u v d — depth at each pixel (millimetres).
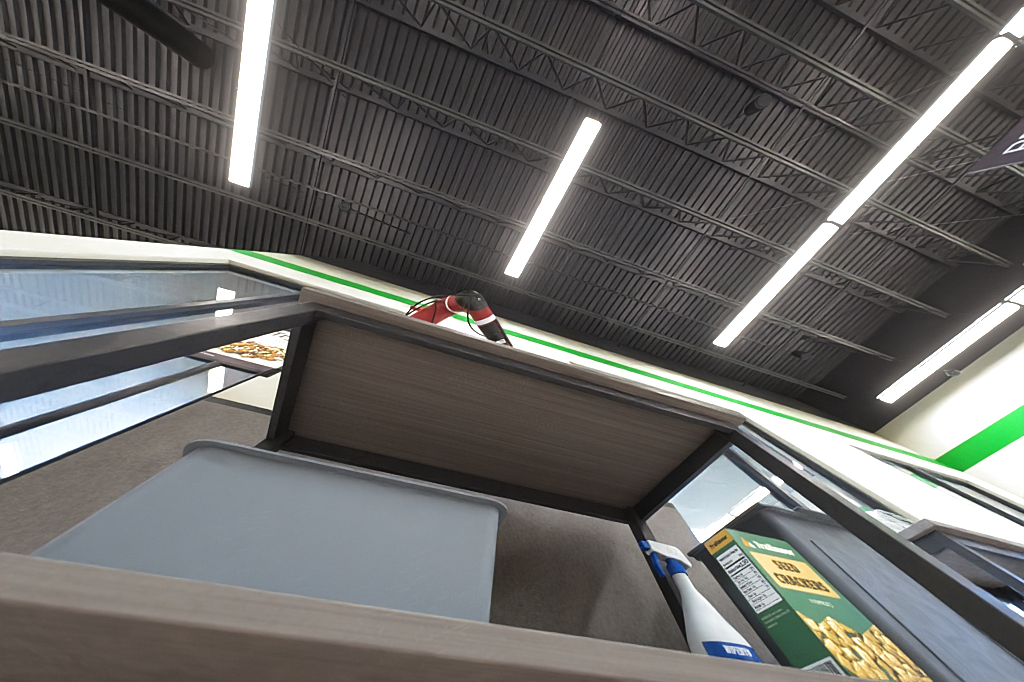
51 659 156
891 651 309
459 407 712
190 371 708
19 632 142
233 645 151
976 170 2367
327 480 332
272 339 1002
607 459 794
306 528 277
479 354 609
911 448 4873
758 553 393
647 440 765
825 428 4112
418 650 159
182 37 3684
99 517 236
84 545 217
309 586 237
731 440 685
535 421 733
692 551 750
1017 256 4819
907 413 5101
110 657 155
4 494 509
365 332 622
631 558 815
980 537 1034
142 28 3440
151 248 2107
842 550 615
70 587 141
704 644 407
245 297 1884
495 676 172
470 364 659
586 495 857
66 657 155
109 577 148
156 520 246
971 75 3022
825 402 6253
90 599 139
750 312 4139
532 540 767
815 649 294
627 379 3091
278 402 641
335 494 319
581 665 176
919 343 5379
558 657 177
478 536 327
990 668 443
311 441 741
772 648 554
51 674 164
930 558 385
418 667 165
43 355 232
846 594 506
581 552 781
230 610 151
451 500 361
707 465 741
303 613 159
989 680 422
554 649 180
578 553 775
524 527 799
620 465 805
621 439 763
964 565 1112
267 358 877
